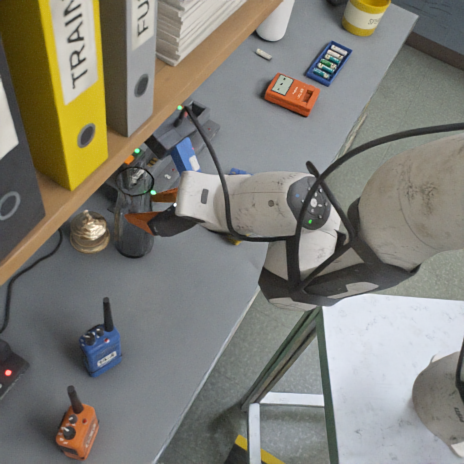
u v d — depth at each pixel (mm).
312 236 669
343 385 901
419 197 440
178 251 1014
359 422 868
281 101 1305
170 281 973
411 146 2678
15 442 769
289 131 1273
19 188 414
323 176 530
